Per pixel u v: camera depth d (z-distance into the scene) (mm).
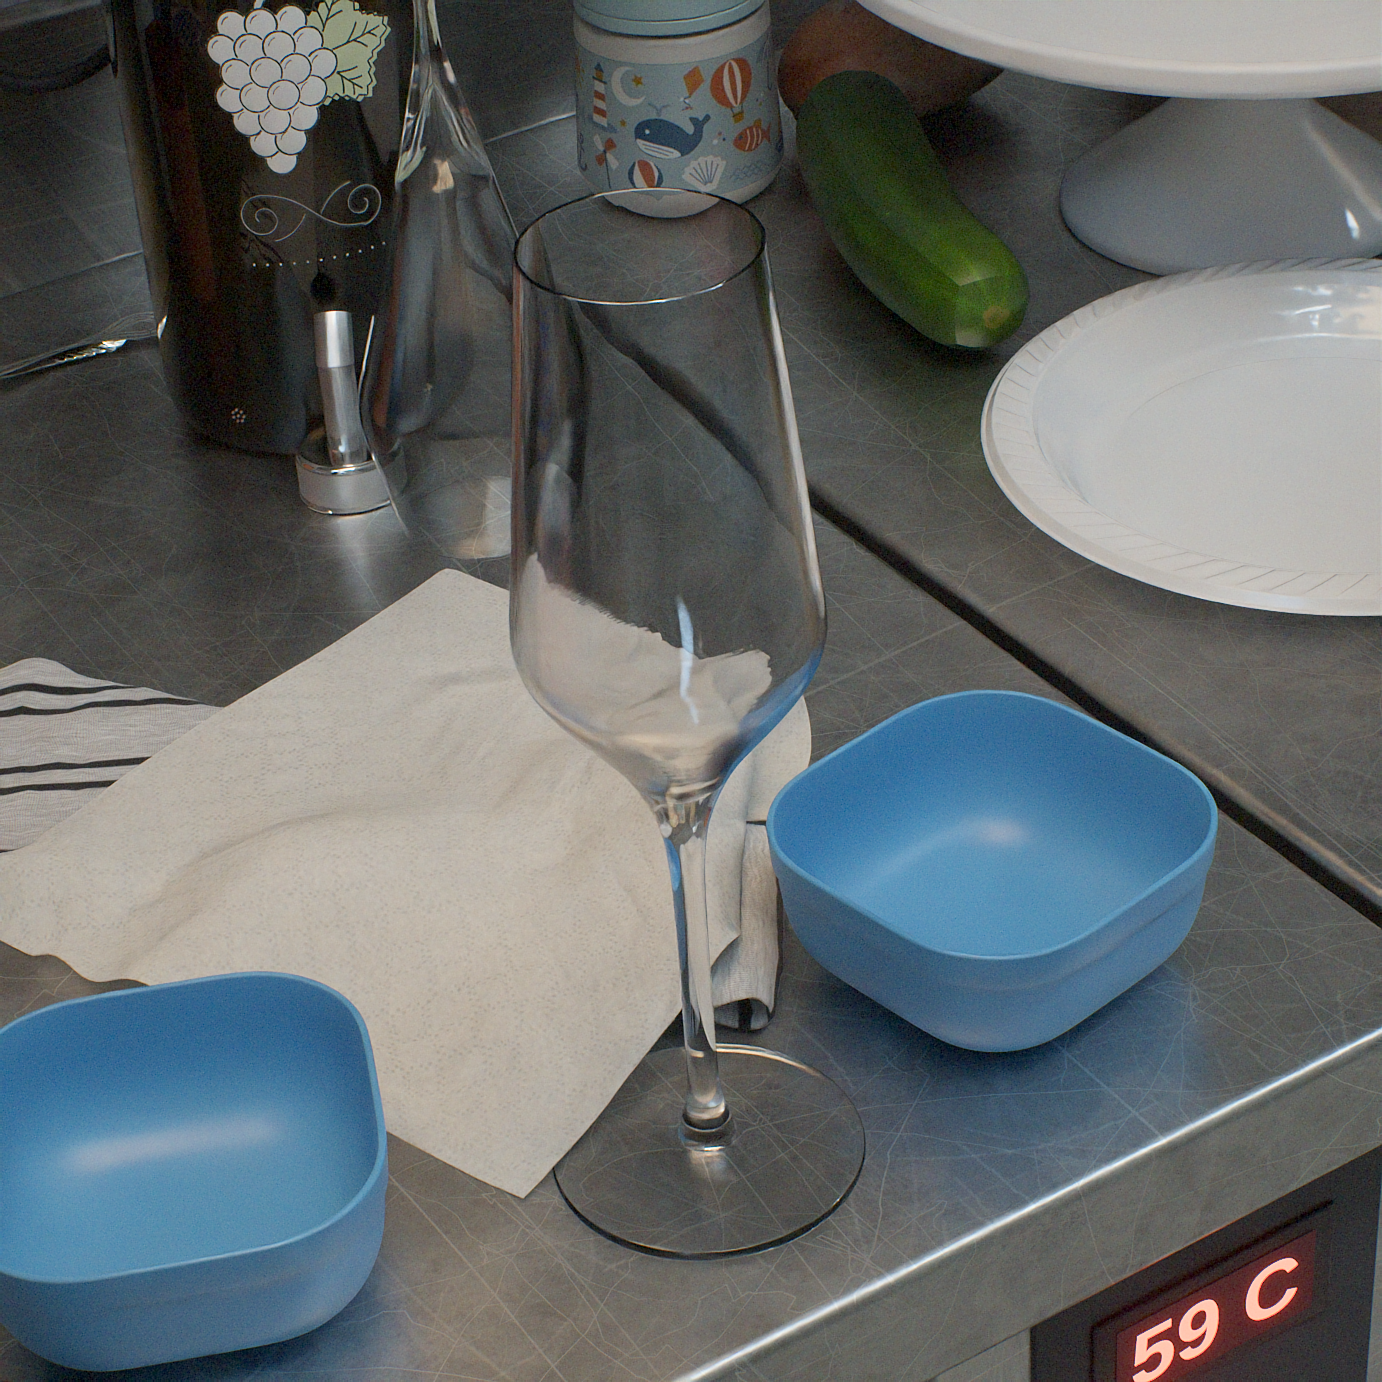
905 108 1184
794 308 1168
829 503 1065
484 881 880
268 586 1040
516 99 1294
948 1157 806
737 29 1195
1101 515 1003
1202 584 972
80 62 1116
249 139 1035
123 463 1110
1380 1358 936
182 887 900
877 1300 773
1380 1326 928
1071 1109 817
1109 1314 853
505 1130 820
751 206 1236
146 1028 812
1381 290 1118
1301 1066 825
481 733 959
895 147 1161
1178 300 1118
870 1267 777
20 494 1098
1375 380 1097
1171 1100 817
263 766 954
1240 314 1122
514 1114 823
